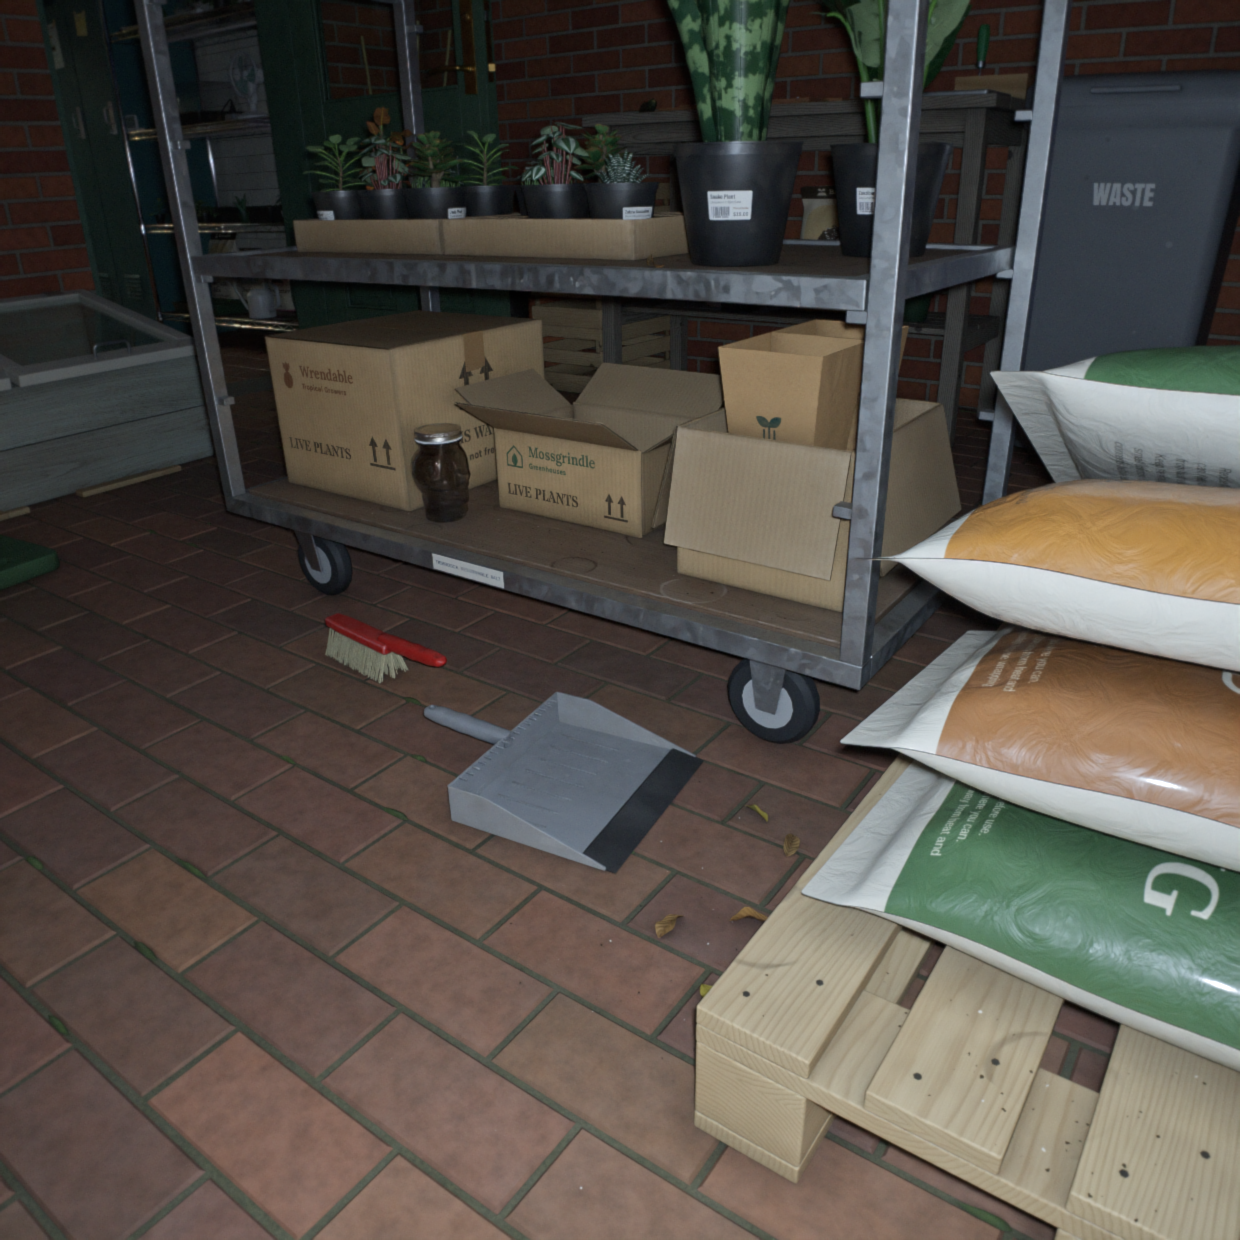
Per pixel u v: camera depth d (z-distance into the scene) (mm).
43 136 2679
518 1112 759
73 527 2113
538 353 1727
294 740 1281
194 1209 686
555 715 1292
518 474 1520
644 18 3121
